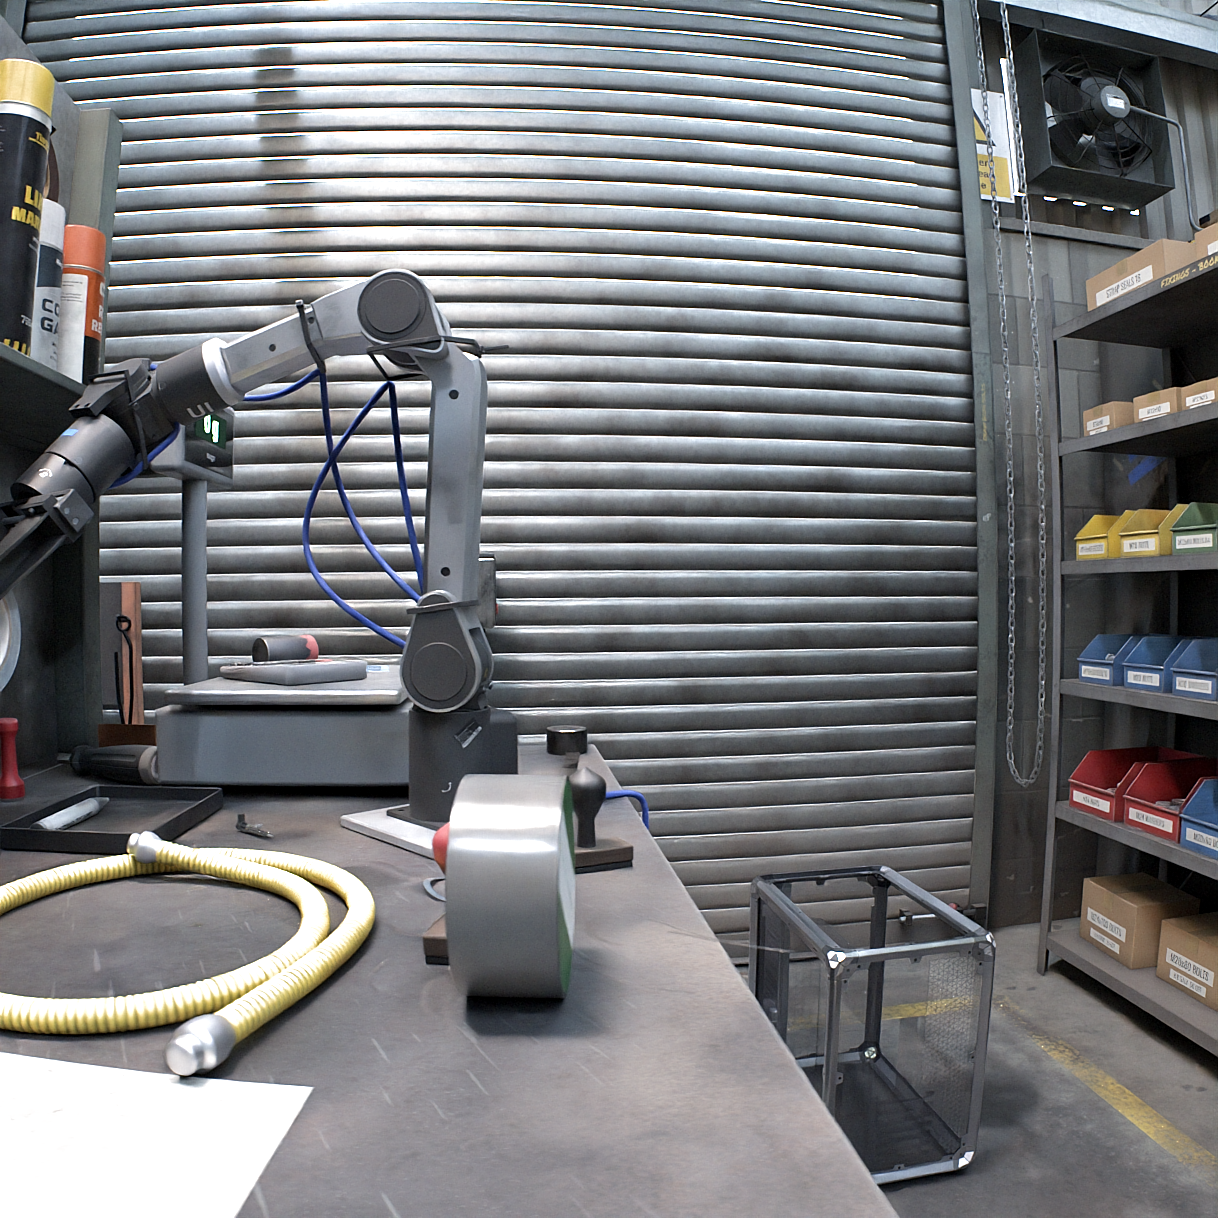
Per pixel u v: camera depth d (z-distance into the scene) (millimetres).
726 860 2581
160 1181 255
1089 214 2956
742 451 2546
